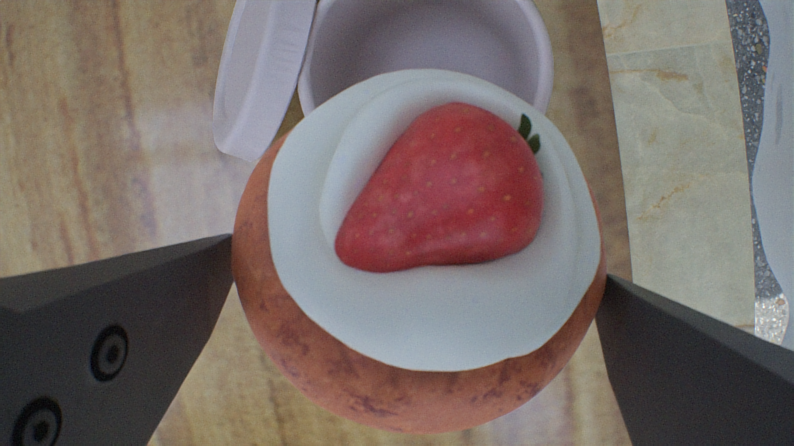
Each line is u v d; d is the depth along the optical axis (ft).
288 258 0.270
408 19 0.734
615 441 0.833
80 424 0.209
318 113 0.304
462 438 0.864
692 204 0.768
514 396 0.300
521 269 0.270
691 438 0.235
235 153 0.656
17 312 0.169
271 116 0.585
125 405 0.242
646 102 0.756
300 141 0.293
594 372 0.821
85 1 0.836
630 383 0.294
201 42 0.822
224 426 0.916
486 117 0.256
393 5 0.676
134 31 0.833
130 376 0.244
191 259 0.287
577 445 0.841
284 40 0.543
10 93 0.880
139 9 0.827
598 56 0.753
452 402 0.294
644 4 0.735
